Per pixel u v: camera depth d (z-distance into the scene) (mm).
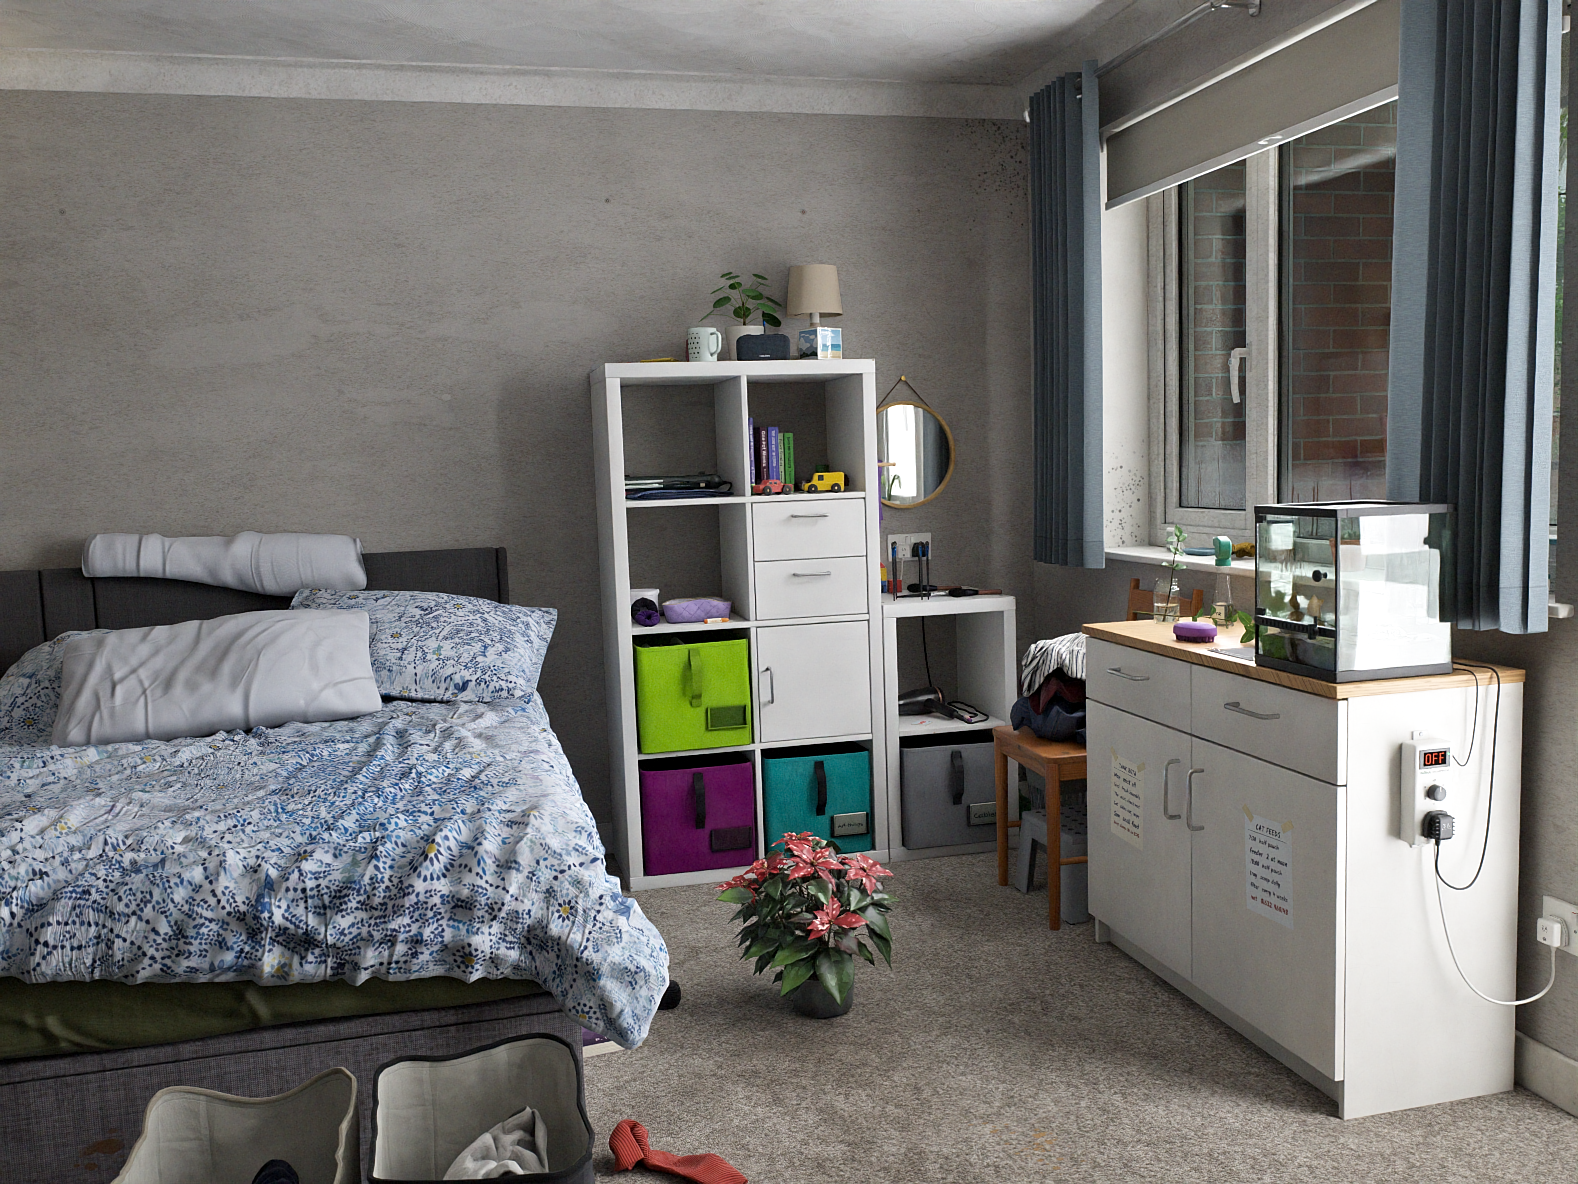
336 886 2024
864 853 3930
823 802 3861
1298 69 2972
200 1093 1841
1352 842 2314
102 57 3553
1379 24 2713
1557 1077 2379
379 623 3493
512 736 2898
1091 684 3166
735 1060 2683
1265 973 2540
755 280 4102
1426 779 2293
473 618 3533
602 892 2135
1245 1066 2580
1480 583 2294
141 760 2757
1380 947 2349
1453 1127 2326
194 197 3694
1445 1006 2395
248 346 3764
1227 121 3246
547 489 4006
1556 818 2365
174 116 3662
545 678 4058
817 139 4108
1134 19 3514
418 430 3898
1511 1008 2432
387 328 3851
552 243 3942
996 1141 2332
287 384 3799
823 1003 2850
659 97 3967
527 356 3955
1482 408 2291
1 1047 1945
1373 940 2344
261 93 3704
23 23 3302
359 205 3801
